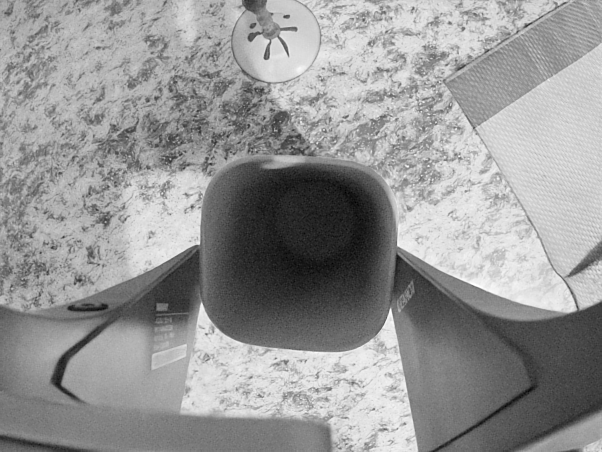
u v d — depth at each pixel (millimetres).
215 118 264
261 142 263
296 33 240
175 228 276
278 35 233
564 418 50
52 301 294
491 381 71
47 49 270
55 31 268
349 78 252
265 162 136
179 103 265
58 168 280
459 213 255
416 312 116
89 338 68
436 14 241
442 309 96
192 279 133
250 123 262
